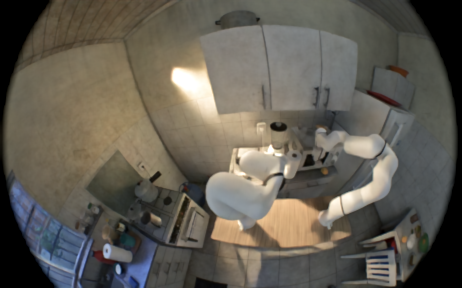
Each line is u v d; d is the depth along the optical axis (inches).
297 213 22.45
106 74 19.95
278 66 19.44
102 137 22.49
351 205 8.40
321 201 22.28
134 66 30.81
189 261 32.55
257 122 42.61
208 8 17.83
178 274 20.41
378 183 4.87
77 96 10.66
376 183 5.25
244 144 50.22
